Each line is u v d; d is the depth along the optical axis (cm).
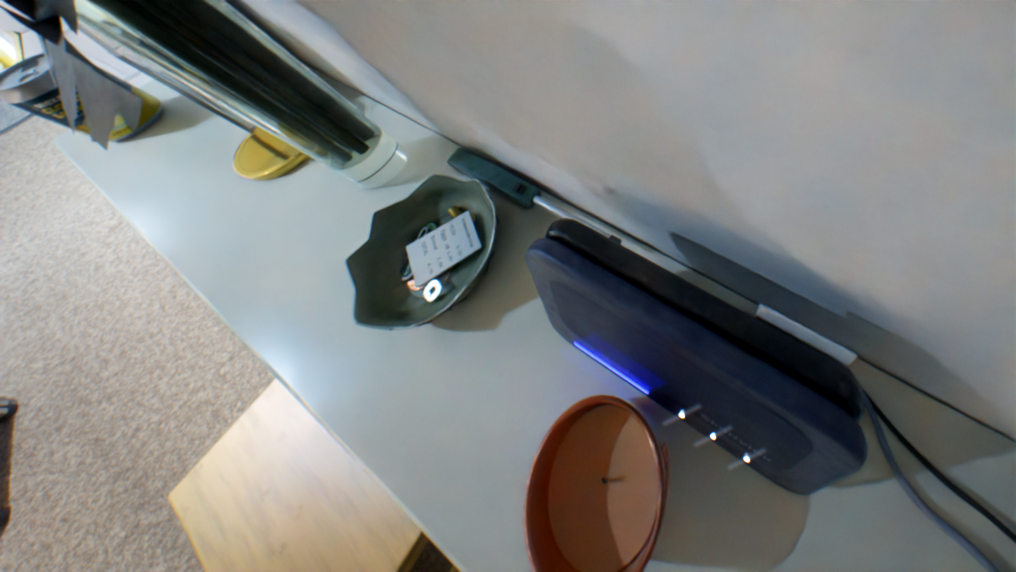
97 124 18.1
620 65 15.3
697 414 25.6
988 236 12.4
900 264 16.5
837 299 23.6
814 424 18.0
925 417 28.7
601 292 22.0
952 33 8.0
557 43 16.4
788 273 24.3
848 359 19.9
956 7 7.6
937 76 9.0
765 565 24.7
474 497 27.4
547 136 27.1
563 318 28.2
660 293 22.3
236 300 36.8
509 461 28.5
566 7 14.1
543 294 27.4
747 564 24.8
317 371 32.8
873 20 8.7
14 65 44.0
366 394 31.6
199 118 51.5
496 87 24.5
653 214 29.0
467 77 25.8
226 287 37.6
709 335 20.5
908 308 19.5
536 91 21.7
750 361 19.6
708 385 21.5
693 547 25.4
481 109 30.1
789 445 20.7
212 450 66.8
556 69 18.4
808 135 12.9
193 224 42.0
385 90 43.5
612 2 12.6
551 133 26.1
